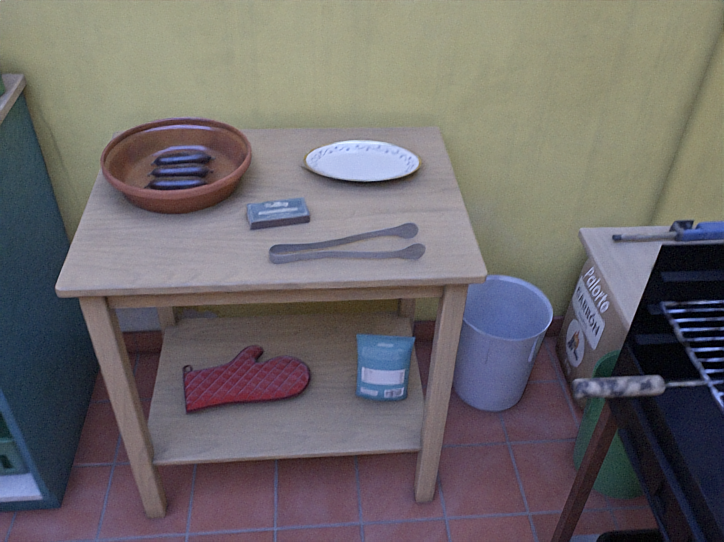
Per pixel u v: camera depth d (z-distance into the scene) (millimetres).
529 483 1732
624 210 1843
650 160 1747
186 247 1226
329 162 1439
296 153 1478
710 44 1560
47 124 1553
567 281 1992
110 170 1314
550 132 1671
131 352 2014
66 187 1659
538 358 2053
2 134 1377
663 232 1229
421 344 2082
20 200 1453
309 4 1430
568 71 1573
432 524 1640
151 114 1557
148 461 1490
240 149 1396
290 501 1675
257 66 1505
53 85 1496
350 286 1183
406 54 1516
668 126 1688
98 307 1199
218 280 1162
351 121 1609
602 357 1655
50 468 1576
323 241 1219
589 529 1643
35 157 1542
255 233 1262
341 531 1620
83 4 1394
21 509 1635
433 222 1304
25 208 1478
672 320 943
